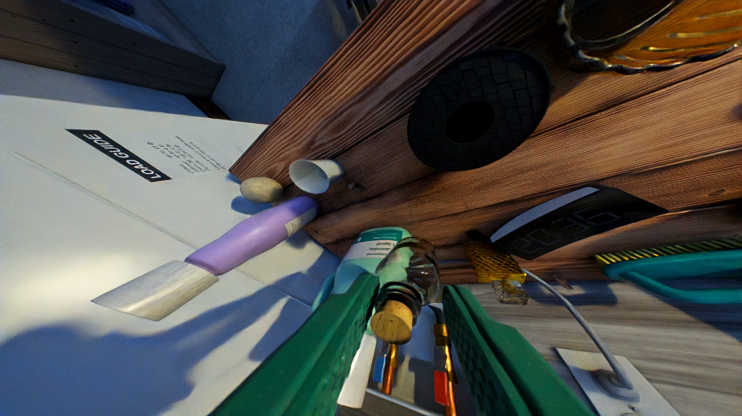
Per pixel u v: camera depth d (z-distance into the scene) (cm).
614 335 22.2
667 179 16.4
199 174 28.9
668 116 13.5
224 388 21.1
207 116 98.5
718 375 16.9
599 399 18.3
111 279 18.0
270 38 76.0
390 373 27.1
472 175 20.5
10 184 15.9
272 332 27.7
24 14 46.8
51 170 17.9
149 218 22.1
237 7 71.3
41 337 14.2
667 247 21.0
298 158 24.8
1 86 50.3
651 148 15.0
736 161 14.4
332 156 23.2
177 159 27.2
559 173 18.2
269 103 96.7
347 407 28.0
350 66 15.9
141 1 69.3
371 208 28.6
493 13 11.9
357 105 18.1
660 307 22.6
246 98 97.7
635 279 21.1
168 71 77.5
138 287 12.7
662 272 20.7
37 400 13.2
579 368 20.8
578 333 23.9
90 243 17.9
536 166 18.2
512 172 19.2
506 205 22.3
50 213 16.8
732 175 15.1
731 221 17.6
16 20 47.1
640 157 15.6
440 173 21.3
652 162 15.7
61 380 14.2
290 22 70.8
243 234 18.9
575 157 16.8
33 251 15.4
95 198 19.4
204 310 22.5
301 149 23.6
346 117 19.2
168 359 18.7
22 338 13.7
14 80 52.5
